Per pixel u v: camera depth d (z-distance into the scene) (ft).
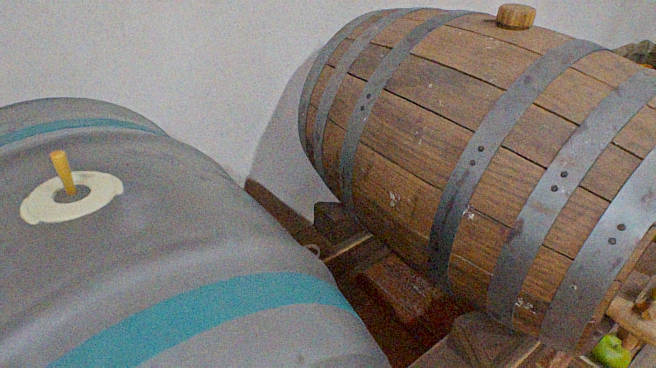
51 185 1.132
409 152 1.919
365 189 2.179
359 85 2.183
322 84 2.427
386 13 2.487
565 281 1.582
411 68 2.015
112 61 2.069
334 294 1.192
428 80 1.935
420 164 1.882
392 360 3.623
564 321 1.661
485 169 1.701
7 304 0.878
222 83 2.487
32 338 0.815
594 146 1.542
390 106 2.014
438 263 1.976
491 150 1.693
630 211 1.460
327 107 2.344
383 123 2.028
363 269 3.050
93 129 1.452
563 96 1.658
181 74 2.311
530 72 1.745
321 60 2.499
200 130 2.542
